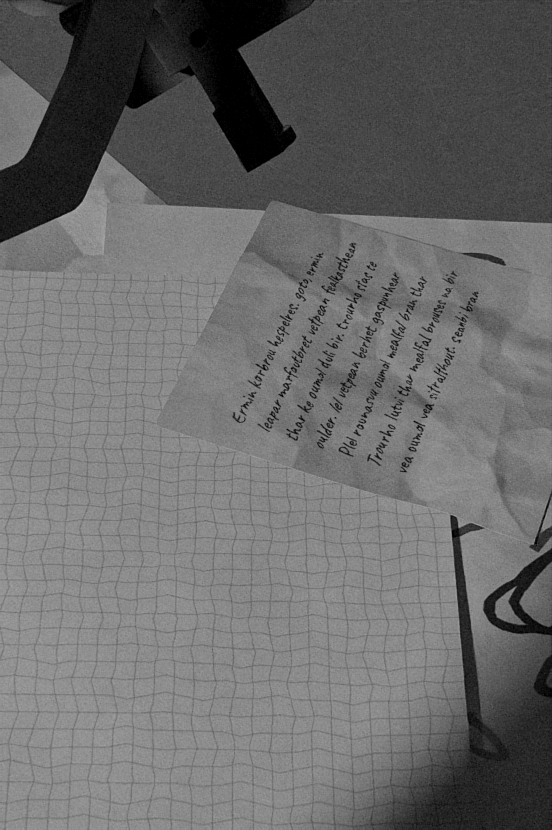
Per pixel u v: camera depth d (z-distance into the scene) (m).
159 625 0.548
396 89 0.690
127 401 0.596
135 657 0.541
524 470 0.589
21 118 0.670
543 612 0.559
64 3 0.284
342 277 0.632
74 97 0.294
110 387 0.599
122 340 0.611
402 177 0.664
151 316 0.617
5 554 0.560
